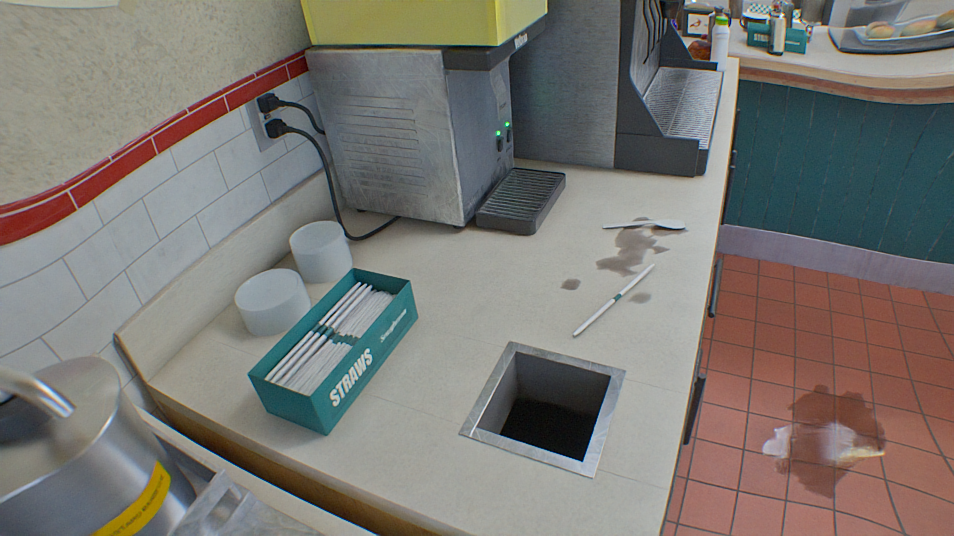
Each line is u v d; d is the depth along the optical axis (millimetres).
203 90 779
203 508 498
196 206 814
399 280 783
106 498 409
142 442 456
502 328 782
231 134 851
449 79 835
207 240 846
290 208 980
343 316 753
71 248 618
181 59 725
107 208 662
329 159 1086
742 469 1501
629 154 1119
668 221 961
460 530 546
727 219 2245
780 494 1410
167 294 766
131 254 715
